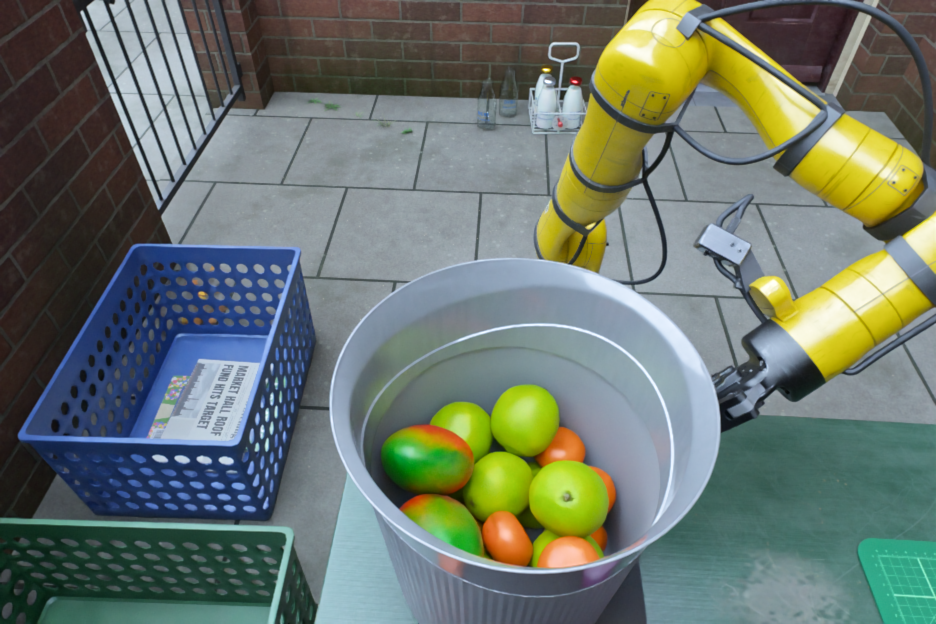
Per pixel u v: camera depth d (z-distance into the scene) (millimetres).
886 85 2440
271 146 2331
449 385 649
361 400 516
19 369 1268
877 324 549
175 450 1127
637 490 595
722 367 1610
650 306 533
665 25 584
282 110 2516
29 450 1307
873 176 549
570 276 566
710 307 1758
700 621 632
